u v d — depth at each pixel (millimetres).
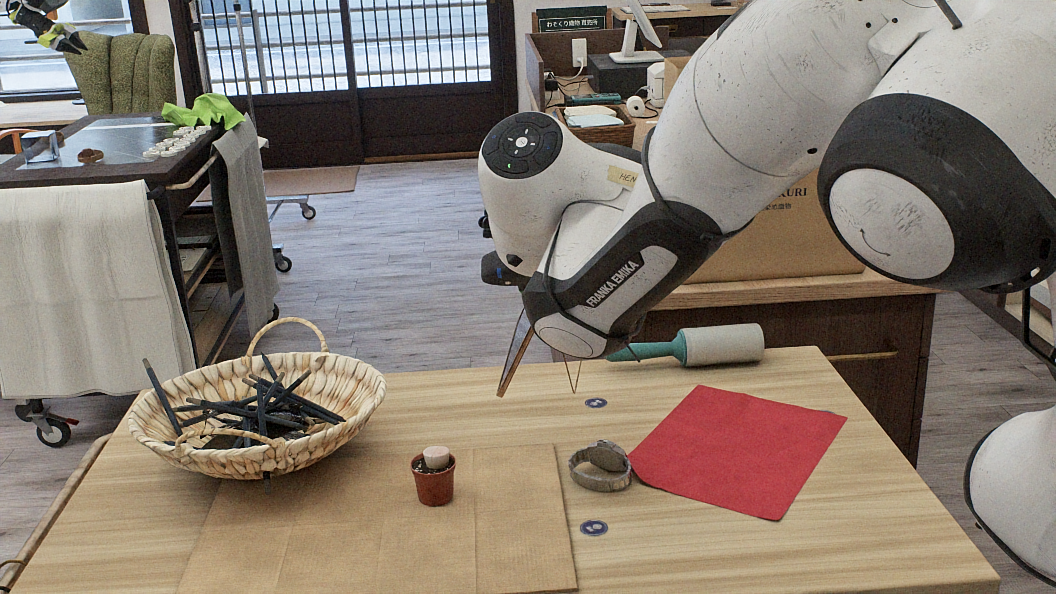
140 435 1183
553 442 1323
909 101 477
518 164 829
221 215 3352
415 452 1315
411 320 3933
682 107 647
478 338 3744
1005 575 2347
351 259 4641
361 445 1338
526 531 1132
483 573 1065
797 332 1715
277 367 1425
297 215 5342
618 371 1511
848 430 1319
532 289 834
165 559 1120
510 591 1036
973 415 3050
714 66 609
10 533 2684
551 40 3643
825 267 1696
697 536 1118
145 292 2816
